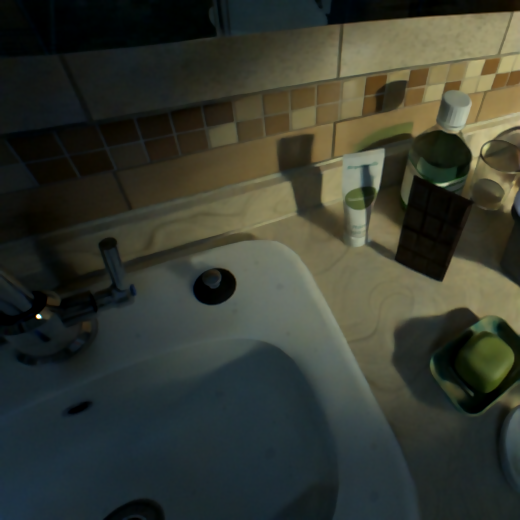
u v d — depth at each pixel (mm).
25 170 366
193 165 473
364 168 515
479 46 622
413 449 434
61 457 415
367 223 575
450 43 584
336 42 479
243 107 463
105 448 436
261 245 534
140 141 415
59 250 419
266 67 447
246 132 488
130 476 433
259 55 433
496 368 477
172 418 472
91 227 436
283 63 457
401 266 595
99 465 430
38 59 317
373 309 539
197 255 498
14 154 352
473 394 486
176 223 490
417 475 417
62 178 389
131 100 381
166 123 419
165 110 410
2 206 375
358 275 567
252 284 494
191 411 482
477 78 670
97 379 385
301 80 486
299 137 543
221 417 491
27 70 317
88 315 380
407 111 629
